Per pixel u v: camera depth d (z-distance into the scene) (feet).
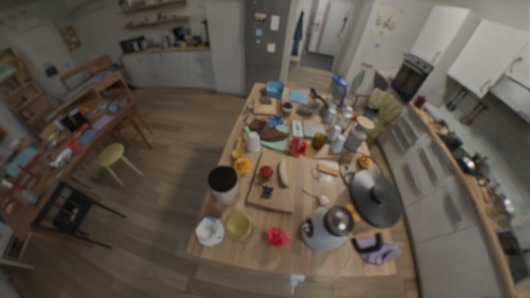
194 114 7.897
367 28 6.178
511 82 1.664
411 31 5.530
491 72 2.154
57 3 4.152
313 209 2.122
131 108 7.317
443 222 3.182
